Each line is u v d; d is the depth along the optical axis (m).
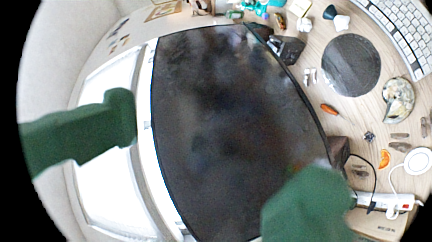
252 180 0.114
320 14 0.176
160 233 0.135
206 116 0.144
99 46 0.485
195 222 0.074
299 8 0.223
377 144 0.092
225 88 0.169
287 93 0.184
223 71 0.184
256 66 0.202
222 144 0.131
